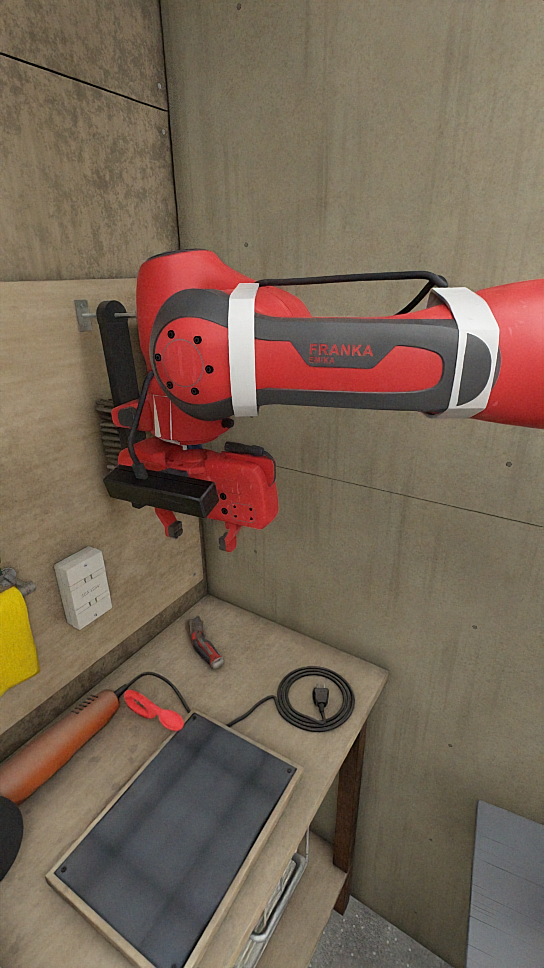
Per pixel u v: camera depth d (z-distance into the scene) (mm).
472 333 301
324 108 656
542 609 736
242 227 786
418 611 863
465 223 613
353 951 1206
